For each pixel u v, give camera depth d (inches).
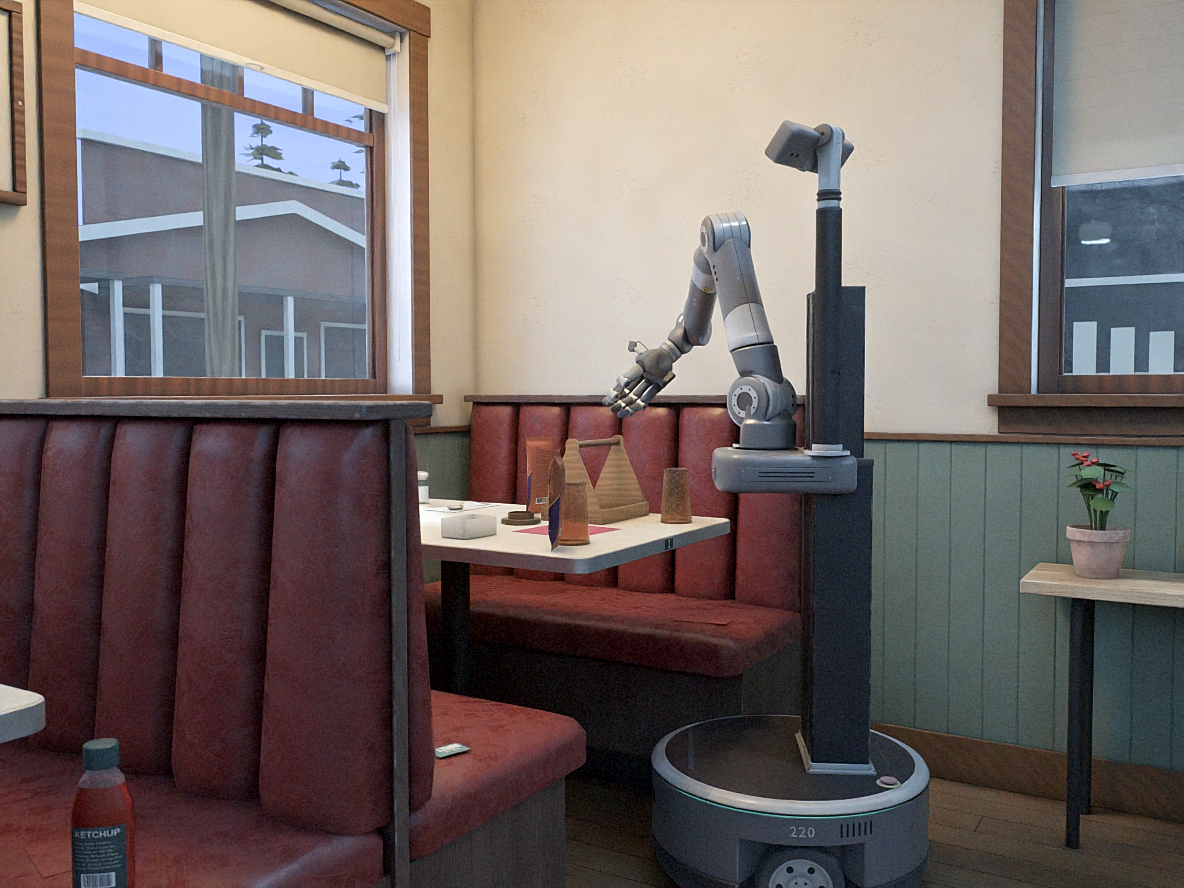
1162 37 103.13
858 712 86.86
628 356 132.40
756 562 117.43
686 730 98.14
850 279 117.37
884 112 114.70
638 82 130.14
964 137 110.49
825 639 86.84
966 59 110.08
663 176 128.87
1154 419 101.97
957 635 112.80
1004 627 110.28
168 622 66.24
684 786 85.37
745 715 102.71
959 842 97.93
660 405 126.37
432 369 136.99
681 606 116.46
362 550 58.47
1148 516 102.92
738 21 123.03
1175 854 95.25
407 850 61.44
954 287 111.62
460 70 140.58
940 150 111.80
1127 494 103.80
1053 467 107.21
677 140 127.70
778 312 121.90
